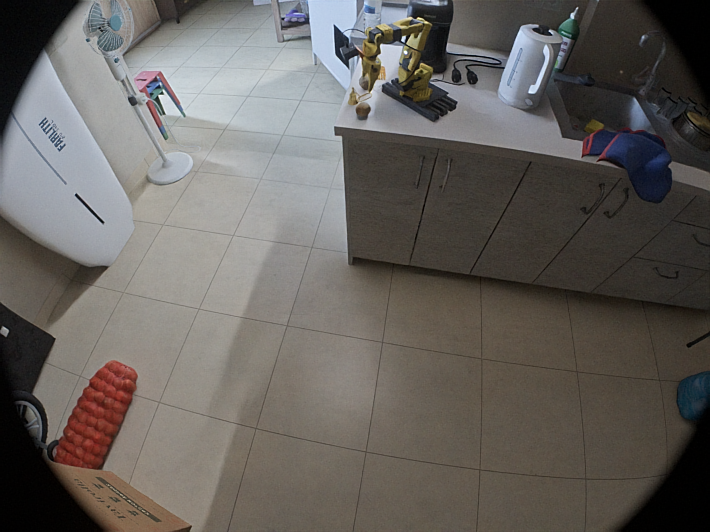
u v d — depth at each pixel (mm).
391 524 1170
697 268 1309
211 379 1469
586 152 1001
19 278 1400
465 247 1501
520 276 1616
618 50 1196
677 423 1325
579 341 1580
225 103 2691
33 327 1378
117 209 1768
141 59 3238
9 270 1333
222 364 1509
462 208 1296
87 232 1586
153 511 1074
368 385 1468
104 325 1596
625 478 1218
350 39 1515
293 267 1806
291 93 2766
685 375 1456
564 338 1590
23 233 1270
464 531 1151
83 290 1705
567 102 1335
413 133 1039
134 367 1484
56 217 1398
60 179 1391
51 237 1390
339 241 1907
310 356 1538
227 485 1232
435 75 1248
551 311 1672
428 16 1099
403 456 1309
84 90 1608
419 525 1167
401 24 884
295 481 1251
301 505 1203
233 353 1539
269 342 1572
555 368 1507
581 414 1386
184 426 1351
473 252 1521
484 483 1247
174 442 1312
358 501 1215
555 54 970
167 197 2092
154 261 1818
